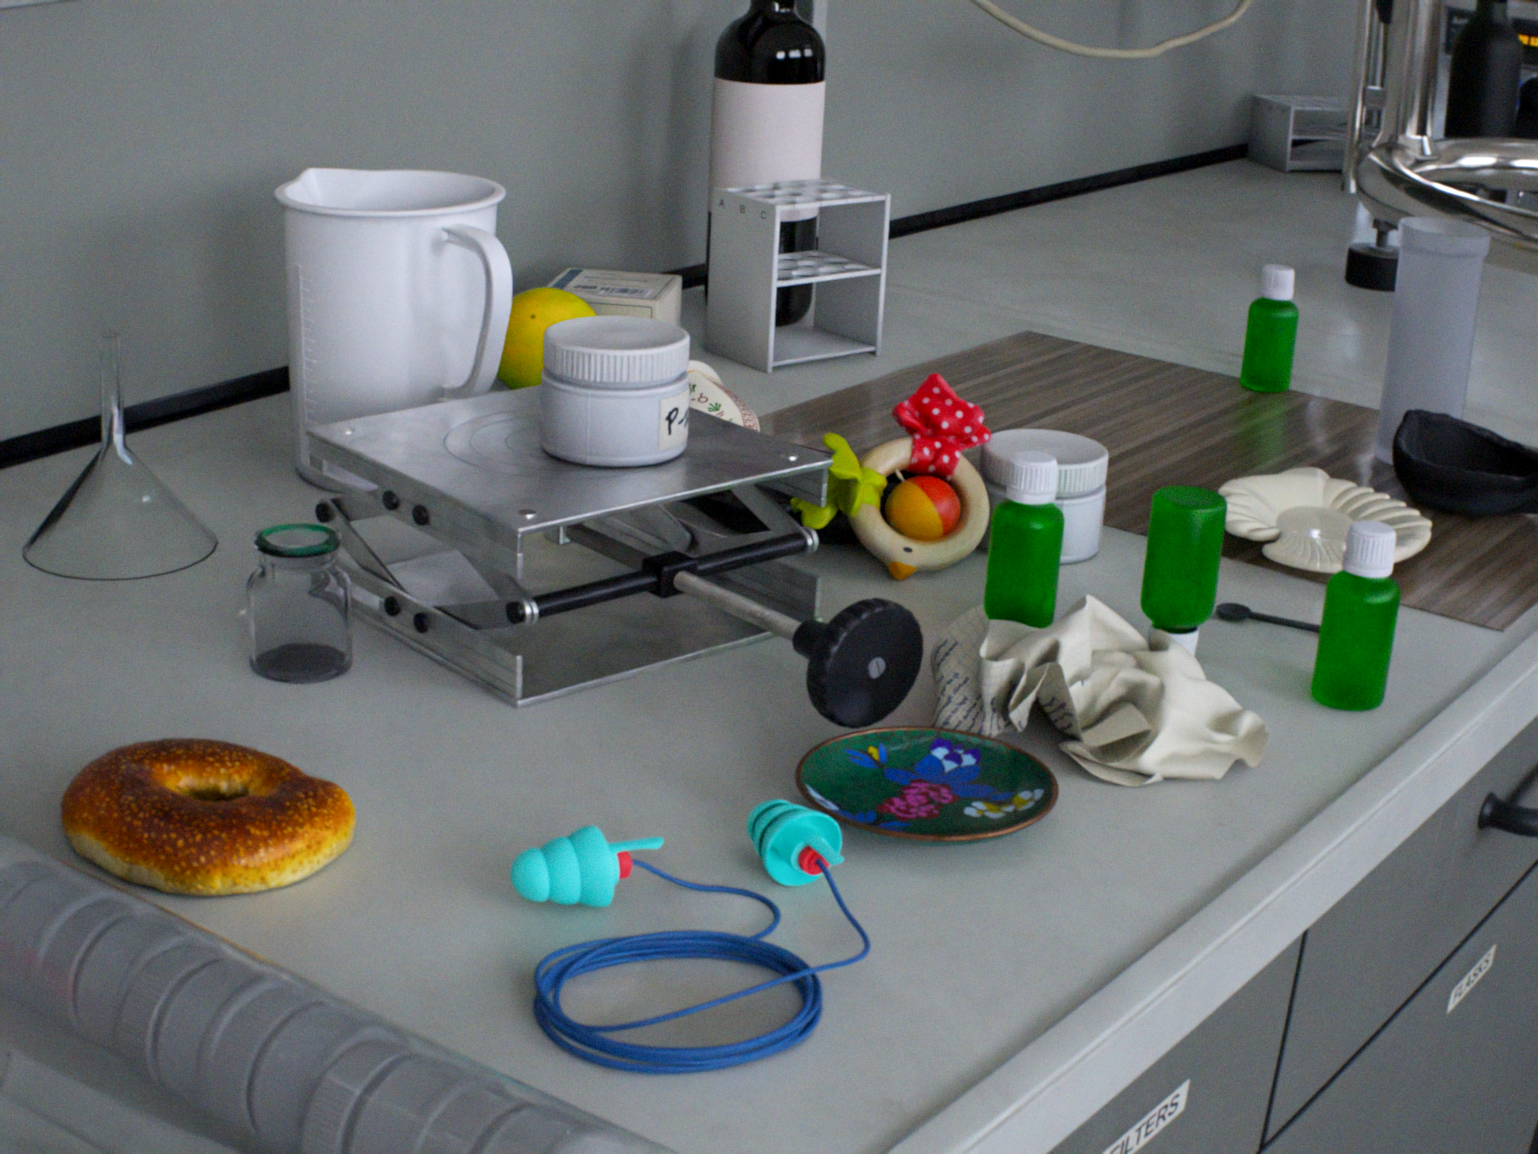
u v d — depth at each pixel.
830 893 0.813
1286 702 0.993
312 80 1.338
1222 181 2.234
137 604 1.043
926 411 1.140
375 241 1.142
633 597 1.071
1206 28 1.817
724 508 1.156
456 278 1.168
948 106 1.905
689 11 1.602
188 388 1.328
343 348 1.167
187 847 0.776
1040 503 1.039
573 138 1.542
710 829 0.857
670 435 1.009
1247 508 1.192
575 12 1.508
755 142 1.519
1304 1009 0.982
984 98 1.947
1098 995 0.745
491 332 1.142
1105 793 0.900
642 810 0.870
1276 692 1.004
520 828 0.850
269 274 1.355
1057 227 1.960
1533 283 1.873
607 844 0.794
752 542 1.073
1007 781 0.891
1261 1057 0.953
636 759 0.913
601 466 1.004
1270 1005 0.941
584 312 1.361
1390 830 0.909
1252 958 0.813
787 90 1.507
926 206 1.918
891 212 1.878
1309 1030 0.998
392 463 0.997
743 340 1.477
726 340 1.491
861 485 1.091
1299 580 1.143
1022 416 1.394
